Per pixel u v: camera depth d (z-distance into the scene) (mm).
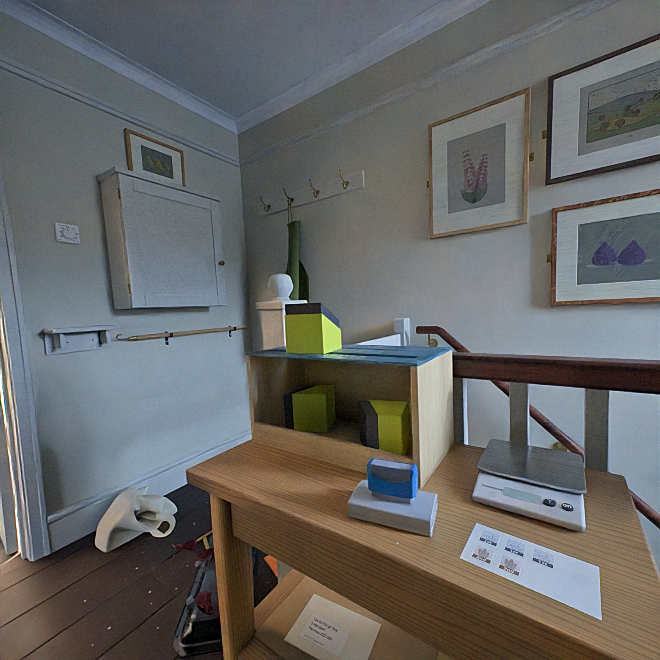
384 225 1821
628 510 467
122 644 1102
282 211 2229
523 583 354
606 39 1261
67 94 1584
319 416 765
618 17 1240
